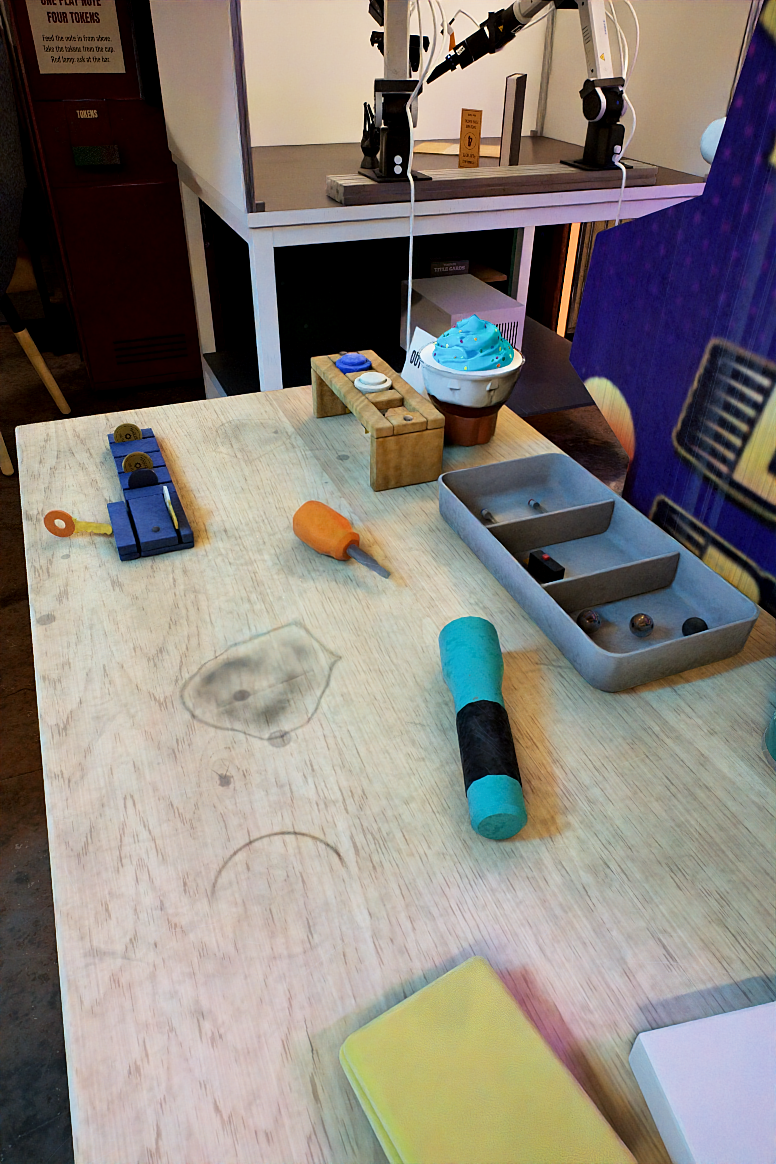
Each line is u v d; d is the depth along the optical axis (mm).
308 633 530
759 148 621
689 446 763
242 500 669
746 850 400
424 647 521
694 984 344
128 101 2447
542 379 2517
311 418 802
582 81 2477
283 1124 299
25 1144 1024
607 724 468
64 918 364
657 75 2190
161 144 2543
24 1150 1018
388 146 1735
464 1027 307
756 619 498
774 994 341
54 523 612
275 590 568
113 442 722
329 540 584
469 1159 272
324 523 587
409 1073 293
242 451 741
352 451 745
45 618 538
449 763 442
